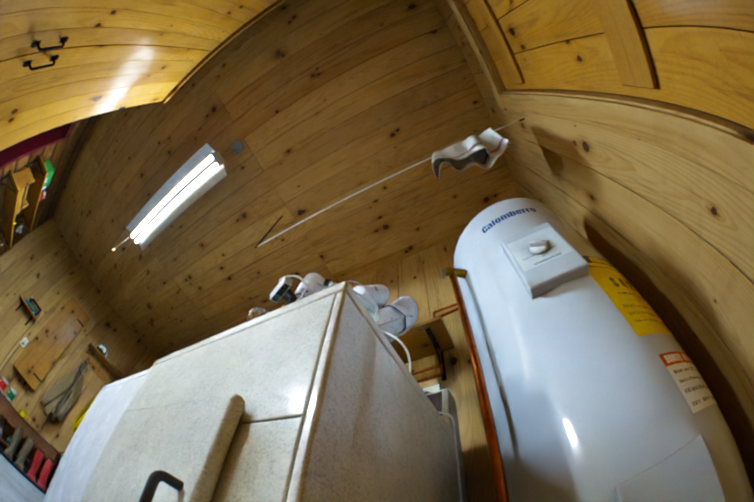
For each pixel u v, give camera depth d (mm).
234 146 1781
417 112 1651
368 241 2137
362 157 1823
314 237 2144
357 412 358
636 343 365
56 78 413
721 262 294
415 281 1883
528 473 375
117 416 570
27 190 1267
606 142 604
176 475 241
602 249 893
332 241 2158
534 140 1138
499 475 385
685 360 307
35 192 1303
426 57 1466
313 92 1611
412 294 1788
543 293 573
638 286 690
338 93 1612
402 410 492
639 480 199
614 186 660
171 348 3036
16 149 845
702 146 255
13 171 917
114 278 2528
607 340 400
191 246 2245
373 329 523
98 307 2583
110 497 233
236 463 265
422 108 1636
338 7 1313
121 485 252
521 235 727
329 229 2105
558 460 332
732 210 233
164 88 1161
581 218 993
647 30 259
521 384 495
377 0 1282
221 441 276
